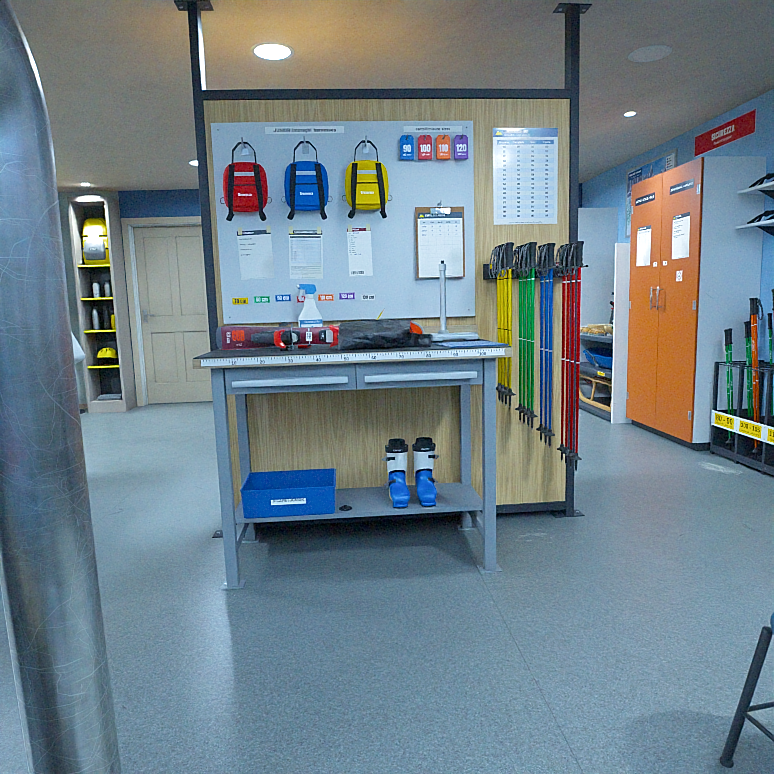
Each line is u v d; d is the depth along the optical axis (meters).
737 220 3.872
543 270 2.609
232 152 2.507
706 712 1.524
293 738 1.483
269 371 2.191
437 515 2.883
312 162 2.540
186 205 6.461
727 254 3.899
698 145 4.552
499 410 2.846
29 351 0.197
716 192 3.834
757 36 2.960
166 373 6.820
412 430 2.825
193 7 2.476
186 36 2.804
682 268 4.073
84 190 6.295
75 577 0.214
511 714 1.547
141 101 3.665
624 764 1.363
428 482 2.569
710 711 1.527
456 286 2.719
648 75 3.477
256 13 2.607
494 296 2.766
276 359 2.135
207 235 2.613
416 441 2.562
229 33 2.791
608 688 1.636
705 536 2.644
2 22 0.175
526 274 2.503
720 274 3.914
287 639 1.932
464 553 2.554
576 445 2.620
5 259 0.191
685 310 4.060
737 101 3.978
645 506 3.049
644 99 3.908
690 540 2.607
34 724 0.215
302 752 1.435
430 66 3.270
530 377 2.835
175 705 1.619
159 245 6.614
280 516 2.433
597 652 1.806
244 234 2.611
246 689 1.681
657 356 4.457
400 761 1.398
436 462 2.857
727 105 4.061
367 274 2.679
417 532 2.804
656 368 4.474
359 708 1.589
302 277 2.658
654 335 4.483
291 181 2.527
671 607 2.052
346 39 2.900
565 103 2.667
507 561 2.462
